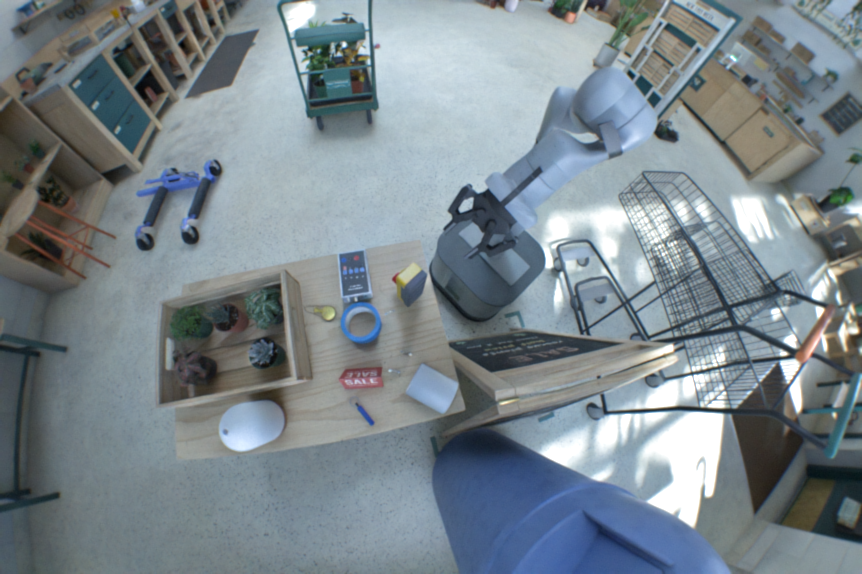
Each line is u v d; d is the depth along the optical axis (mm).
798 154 1911
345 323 609
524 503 429
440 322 680
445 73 2359
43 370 894
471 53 2671
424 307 693
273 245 1388
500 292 1058
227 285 558
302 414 558
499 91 2295
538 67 2717
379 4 3449
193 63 2375
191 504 819
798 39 1718
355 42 1578
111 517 694
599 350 565
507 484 527
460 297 1253
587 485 408
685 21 1673
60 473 701
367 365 620
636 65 2473
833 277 2019
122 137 1347
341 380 538
